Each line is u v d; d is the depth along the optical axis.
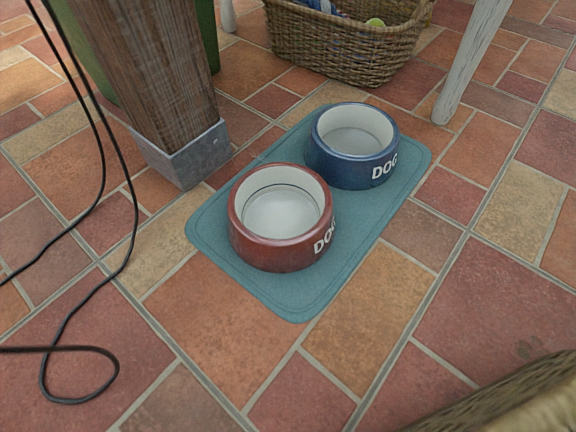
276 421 0.371
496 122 0.669
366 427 0.366
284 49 0.795
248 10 1.006
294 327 0.434
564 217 0.527
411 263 0.485
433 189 0.567
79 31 0.539
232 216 0.458
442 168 0.596
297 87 0.753
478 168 0.594
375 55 0.721
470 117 0.681
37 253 0.508
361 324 0.434
